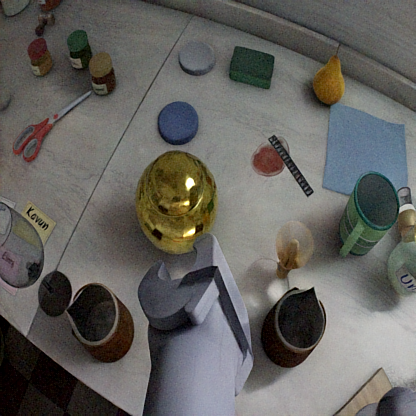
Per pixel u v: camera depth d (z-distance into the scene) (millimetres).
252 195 682
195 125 730
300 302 566
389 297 594
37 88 807
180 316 267
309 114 762
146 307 292
